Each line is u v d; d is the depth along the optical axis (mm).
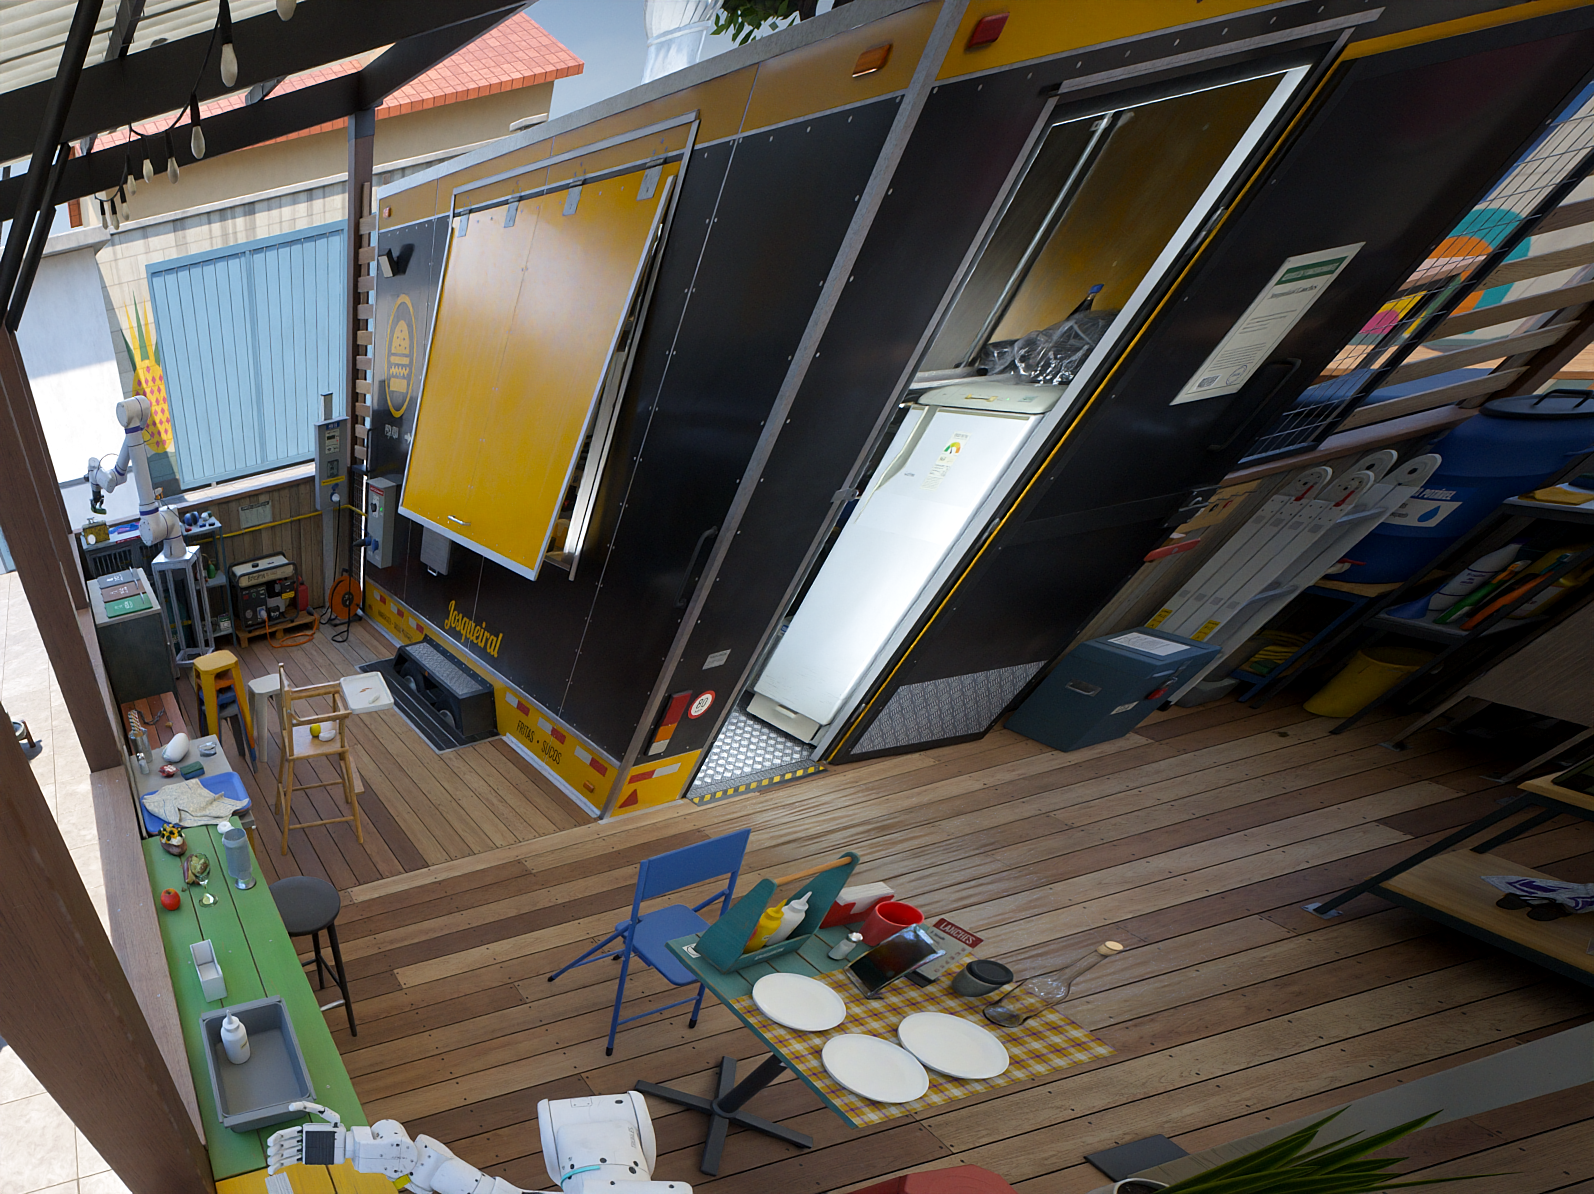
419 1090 2393
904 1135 2022
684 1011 2444
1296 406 3020
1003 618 2696
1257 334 2001
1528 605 2521
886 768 3191
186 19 2439
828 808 3063
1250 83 2005
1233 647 2905
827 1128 2072
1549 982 2029
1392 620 2688
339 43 2393
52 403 7257
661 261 2197
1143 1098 2000
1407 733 2734
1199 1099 1959
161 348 8577
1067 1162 1900
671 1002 2479
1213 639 2953
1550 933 1961
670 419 2322
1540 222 2077
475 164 2910
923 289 1806
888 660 2868
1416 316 3172
